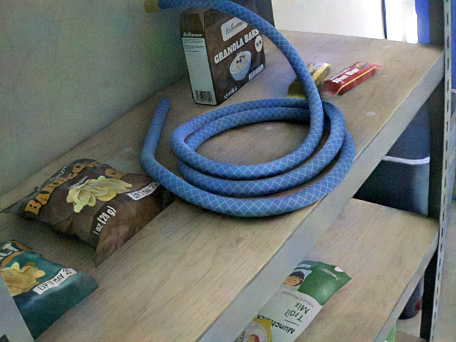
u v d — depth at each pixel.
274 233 0.559
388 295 0.931
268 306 0.920
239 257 0.537
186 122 0.746
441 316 1.429
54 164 0.759
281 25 1.185
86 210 0.570
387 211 1.124
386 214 1.116
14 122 0.717
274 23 1.085
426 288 1.184
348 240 1.070
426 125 1.495
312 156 0.669
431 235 1.038
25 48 0.708
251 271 0.518
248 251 0.542
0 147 0.706
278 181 0.608
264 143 0.714
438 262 1.095
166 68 0.930
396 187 1.228
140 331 0.474
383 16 1.625
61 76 0.764
